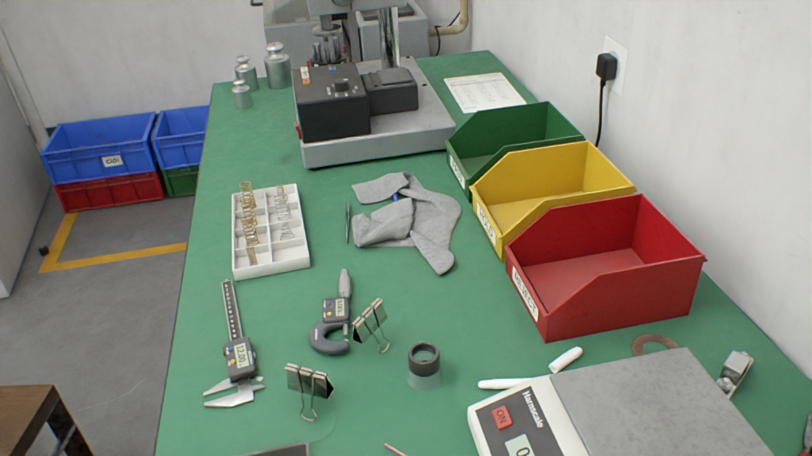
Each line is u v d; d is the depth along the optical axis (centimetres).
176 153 254.7
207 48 263.7
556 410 62.0
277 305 85.5
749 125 75.4
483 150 116.8
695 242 90.2
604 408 59.8
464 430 67.1
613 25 103.4
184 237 240.0
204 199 110.0
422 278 88.8
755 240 77.6
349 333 80.3
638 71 98.1
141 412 170.3
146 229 246.0
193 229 102.2
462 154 116.3
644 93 97.4
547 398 63.2
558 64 127.7
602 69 104.4
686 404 59.8
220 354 78.3
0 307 210.5
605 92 109.8
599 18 107.7
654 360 64.6
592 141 118.0
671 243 80.7
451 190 108.4
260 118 137.8
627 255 90.2
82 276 222.6
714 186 83.9
